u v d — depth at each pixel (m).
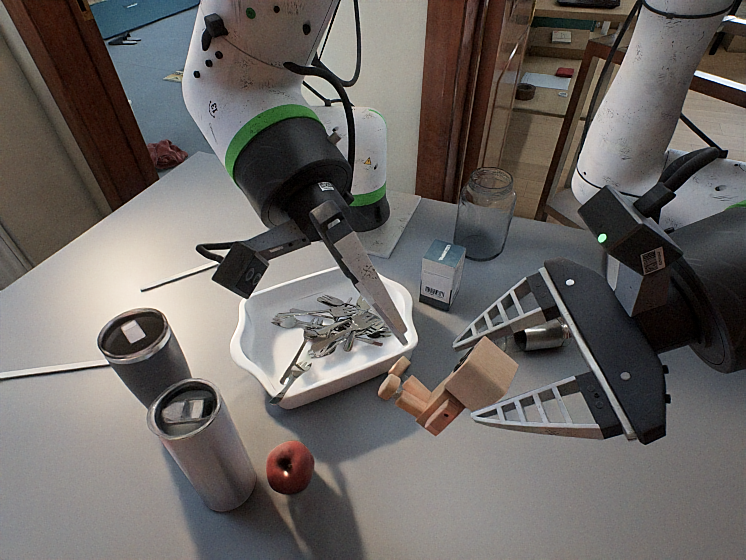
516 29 1.394
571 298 0.347
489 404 0.333
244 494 0.607
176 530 0.595
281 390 0.675
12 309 0.883
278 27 0.367
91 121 1.617
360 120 0.892
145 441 0.683
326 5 0.372
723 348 0.282
